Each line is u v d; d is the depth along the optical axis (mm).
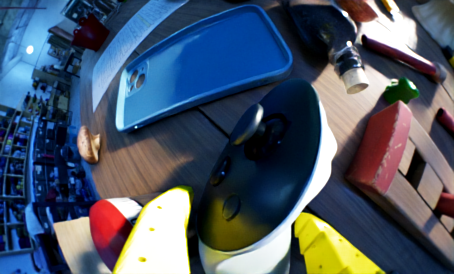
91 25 191
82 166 1651
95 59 244
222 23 108
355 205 55
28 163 983
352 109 67
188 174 97
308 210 68
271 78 80
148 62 131
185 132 103
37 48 1728
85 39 201
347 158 64
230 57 98
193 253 62
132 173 117
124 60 160
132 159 119
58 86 3032
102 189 137
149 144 114
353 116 66
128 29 191
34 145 1168
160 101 113
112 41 213
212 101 100
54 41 1912
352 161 60
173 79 112
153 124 115
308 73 81
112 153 134
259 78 80
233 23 104
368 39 55
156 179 106
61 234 118
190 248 61
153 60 128
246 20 101
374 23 59
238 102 94
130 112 126
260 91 90
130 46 164
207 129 98
